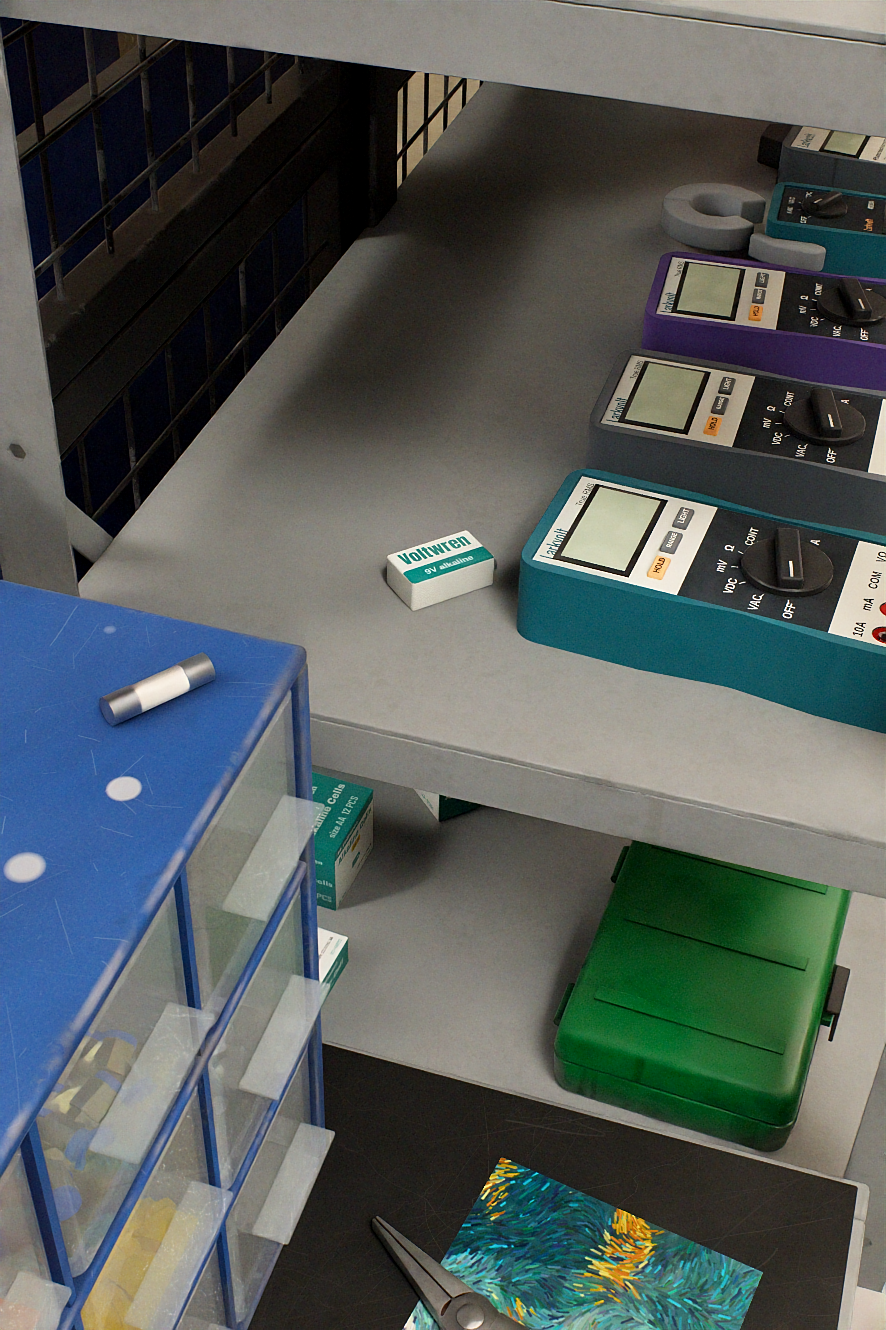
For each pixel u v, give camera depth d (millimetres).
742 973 968
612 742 723
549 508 785
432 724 729
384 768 742
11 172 606
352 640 772
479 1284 716
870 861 690
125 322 806
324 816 1059
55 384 751
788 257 1046
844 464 823
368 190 1090
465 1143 771
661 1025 937
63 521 704
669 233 1082
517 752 717
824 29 494
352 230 1103
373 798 1149
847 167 1139
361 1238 732
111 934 477
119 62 1614
